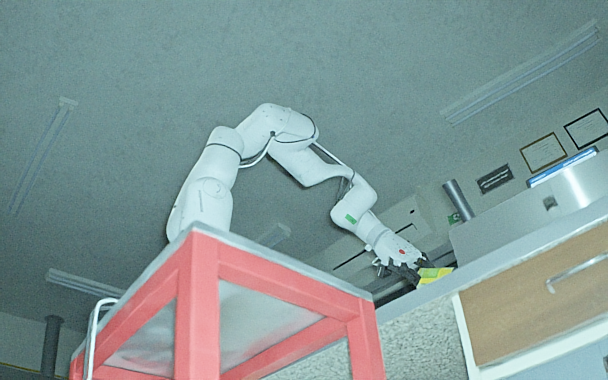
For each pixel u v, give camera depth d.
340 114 2.668
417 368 1.040
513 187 2.720
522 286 0.624
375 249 1.246
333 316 0.672
